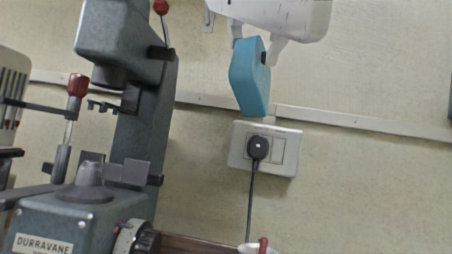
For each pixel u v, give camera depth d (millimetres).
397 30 549
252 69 342
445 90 529
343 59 554
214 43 583
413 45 543
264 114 389
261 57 374
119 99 590
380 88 540
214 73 576
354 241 515
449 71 532
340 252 515
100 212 272
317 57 559
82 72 605
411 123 513
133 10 298
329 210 525
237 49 379
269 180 542
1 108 276
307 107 550
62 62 612
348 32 558
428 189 512
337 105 545
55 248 257
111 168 360
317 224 524
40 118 603
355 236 516
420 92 532
